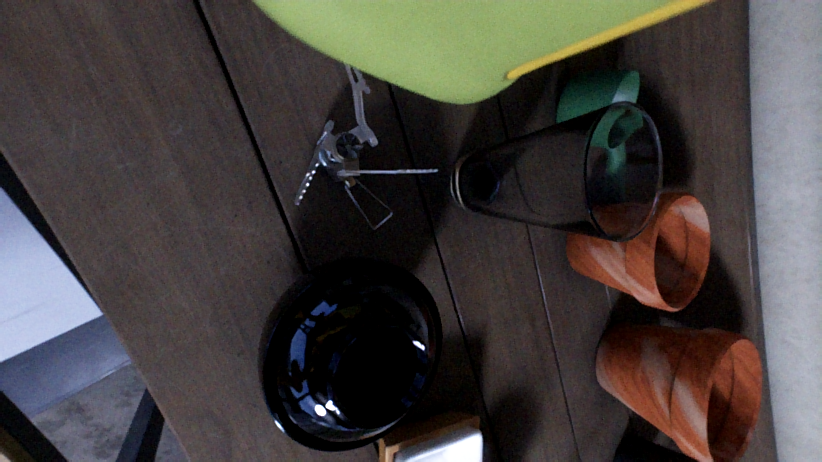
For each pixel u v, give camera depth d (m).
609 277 0.373
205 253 0.233
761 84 0.395
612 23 0.070
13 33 0.186
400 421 0.233
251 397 0.254
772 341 0.477
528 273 0.394
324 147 0.220
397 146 0.300
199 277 0.233
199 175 0.229
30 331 0.637
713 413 0.436
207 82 0.228
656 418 0.398
